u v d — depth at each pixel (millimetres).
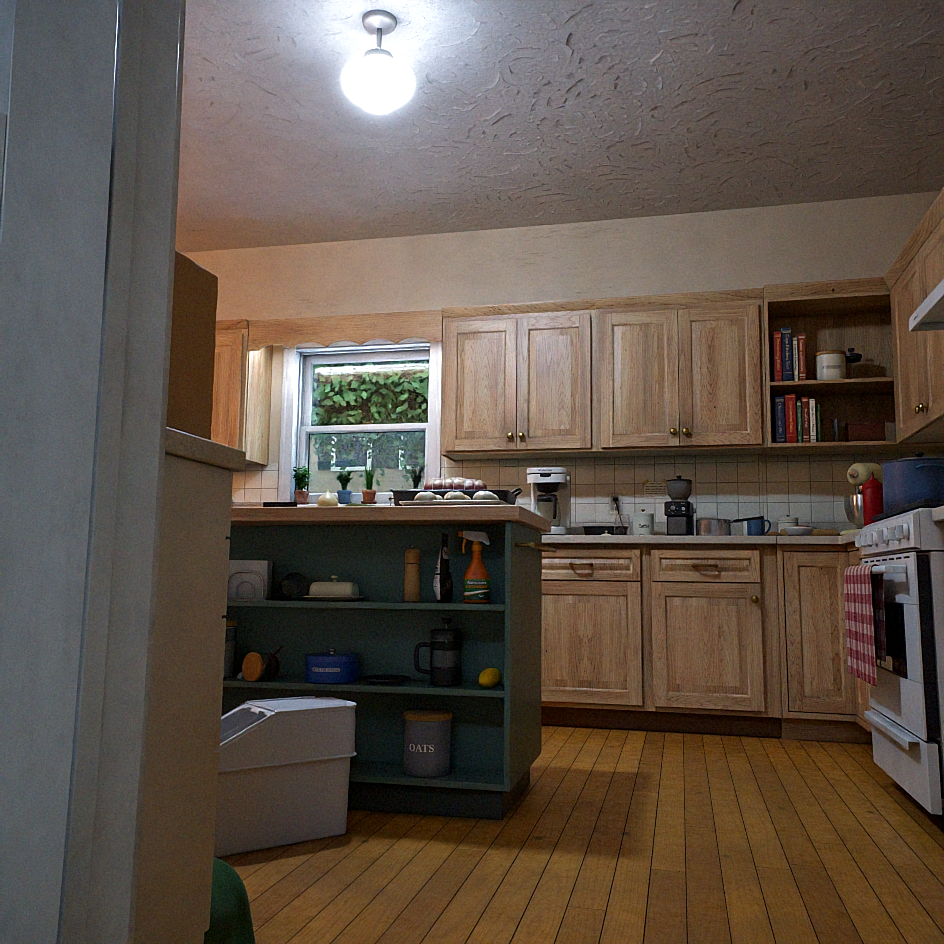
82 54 740
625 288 5053
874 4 3245
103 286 757
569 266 5143
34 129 684
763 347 4529
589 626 4268
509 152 4339
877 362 4682
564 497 4539
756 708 4057
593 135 4169
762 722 4132
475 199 4870
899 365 4263
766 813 2752
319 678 2765
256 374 5284
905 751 2763
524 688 2851
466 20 3338
